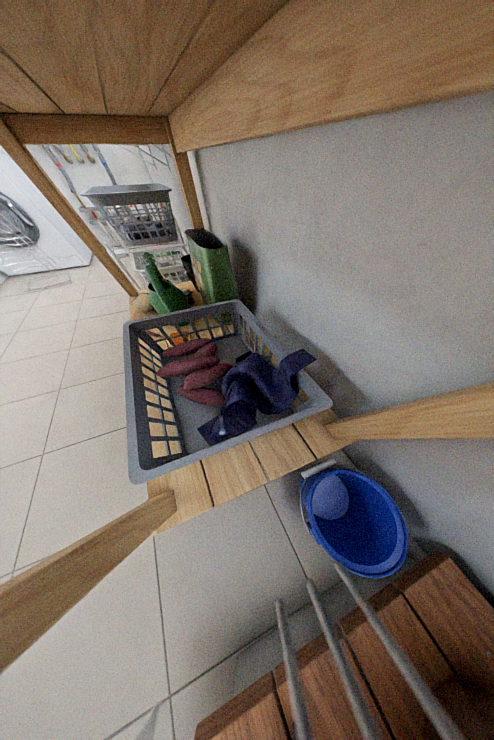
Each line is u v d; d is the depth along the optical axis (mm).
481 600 270
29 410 648
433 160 143
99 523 439
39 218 1223
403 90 106
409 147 151
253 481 347
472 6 79
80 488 488
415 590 277
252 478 351
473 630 253
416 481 320
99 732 277
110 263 694
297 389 356
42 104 342
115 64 215
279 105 178
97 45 182
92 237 608
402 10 94
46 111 385
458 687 216
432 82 96
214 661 314
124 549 194
